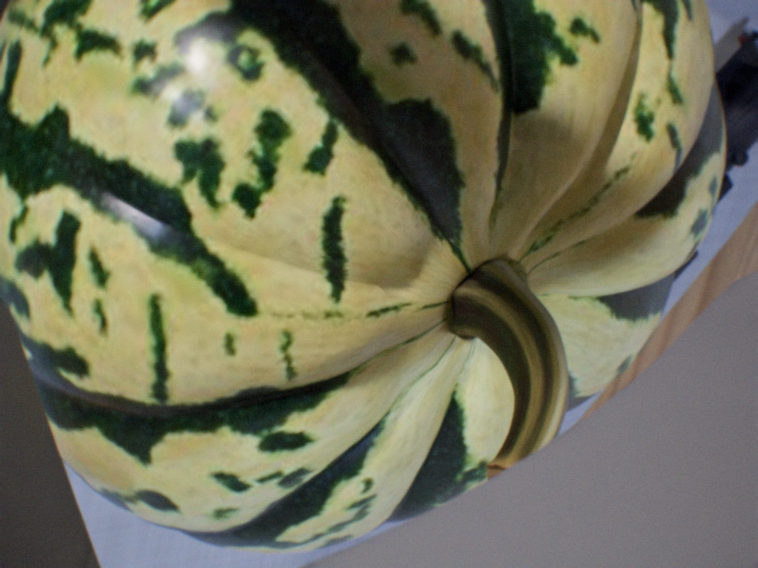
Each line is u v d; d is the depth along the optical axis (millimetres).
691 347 90
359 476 225
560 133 206
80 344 201
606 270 224
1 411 145
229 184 192
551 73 204
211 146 191
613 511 73
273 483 216
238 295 196
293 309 198
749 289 101
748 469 74
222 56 190
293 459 213
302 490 225
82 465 218
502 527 73
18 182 202
